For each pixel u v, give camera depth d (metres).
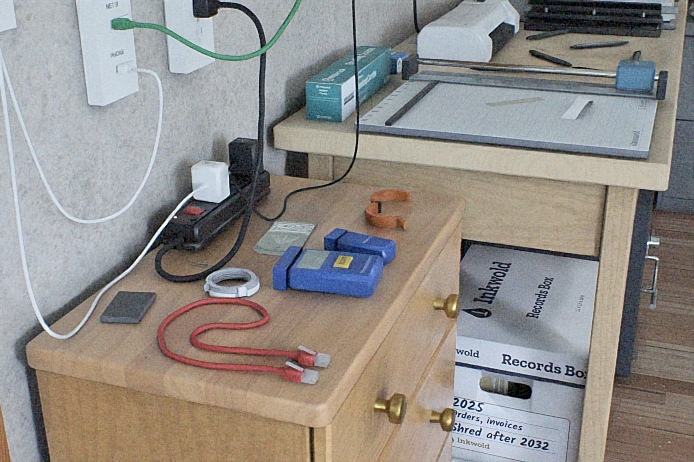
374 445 0.959
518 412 1.577
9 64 0.846
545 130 1.309
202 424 0.853
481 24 1.803
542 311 1.636
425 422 1.187
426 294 1.098
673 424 2.195
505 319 1.609
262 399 0.801
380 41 1.893
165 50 1.102
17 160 0.874
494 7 1.965
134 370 0.842
